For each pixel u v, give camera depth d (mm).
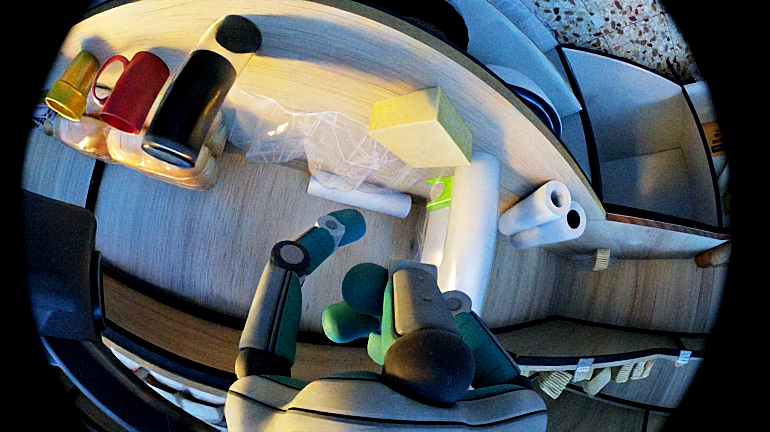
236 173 540
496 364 61
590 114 715
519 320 964
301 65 197
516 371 56
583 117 429
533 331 874
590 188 299
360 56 178
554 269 1141
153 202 427
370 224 679
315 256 103
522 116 198
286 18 129
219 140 354
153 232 424
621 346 423
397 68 187
